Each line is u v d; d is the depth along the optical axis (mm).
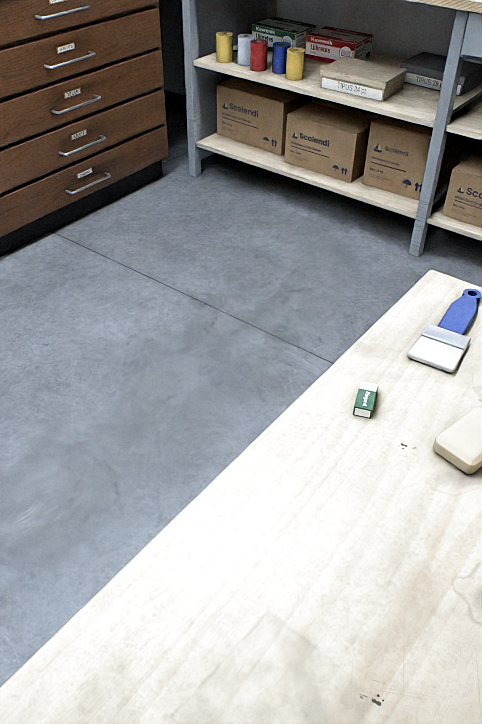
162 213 2783
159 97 2776
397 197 2566
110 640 494
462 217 2416
